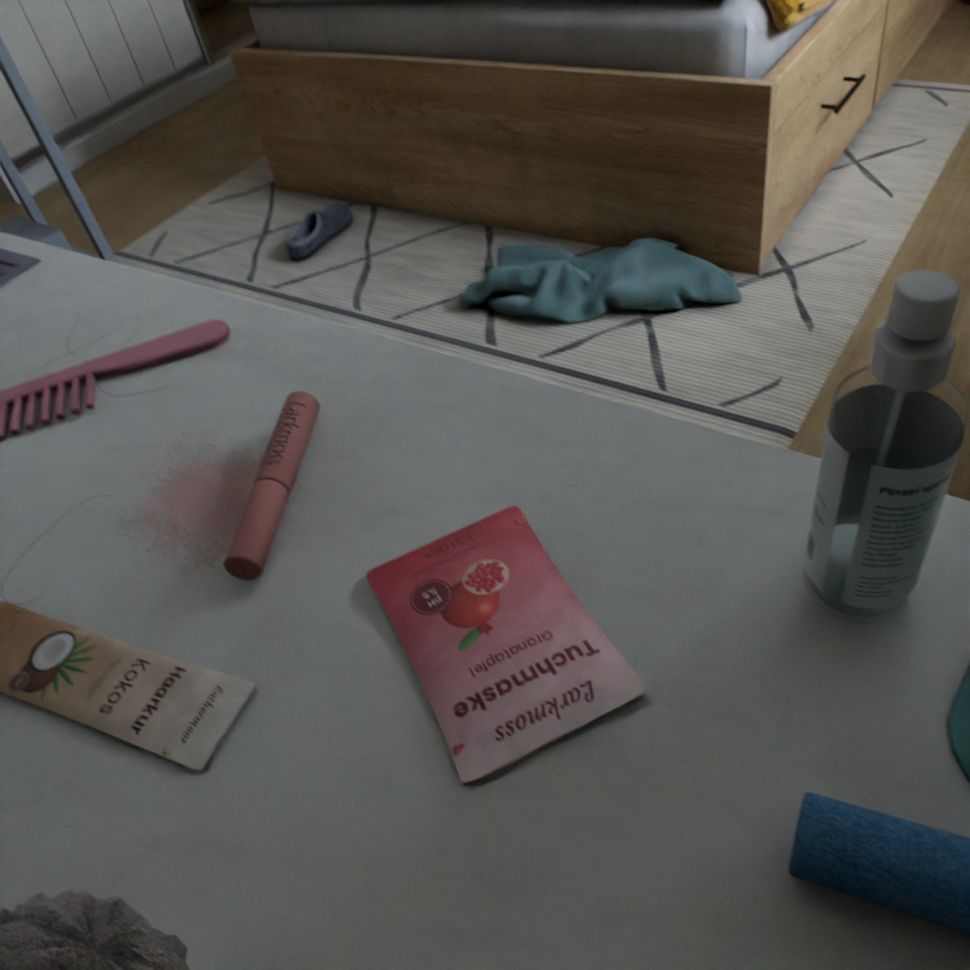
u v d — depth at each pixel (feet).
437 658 1.053
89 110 9.664
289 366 1.592
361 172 7.399
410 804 0.945
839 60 5.963
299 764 1.002
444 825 0.921
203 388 1.589
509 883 0.867
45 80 9.149
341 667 1.091
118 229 8.220
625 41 5.344
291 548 1.256
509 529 1.191
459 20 5.921
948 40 8.267
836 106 5.859
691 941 0.800
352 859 0.911
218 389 1.578
